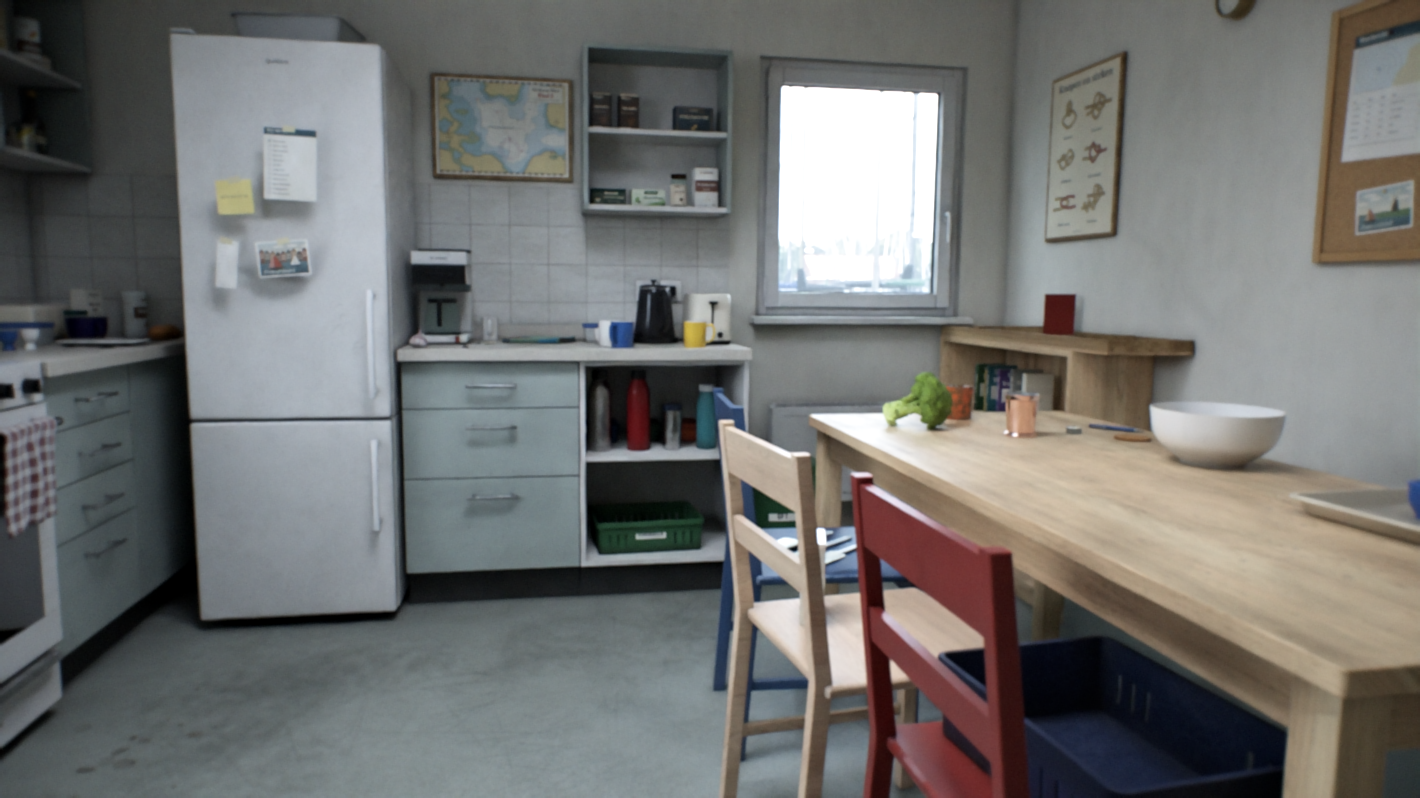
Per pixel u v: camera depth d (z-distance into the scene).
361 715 2.353
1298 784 0.935
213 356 2.815
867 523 1.272
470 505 3.119
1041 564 1.458
